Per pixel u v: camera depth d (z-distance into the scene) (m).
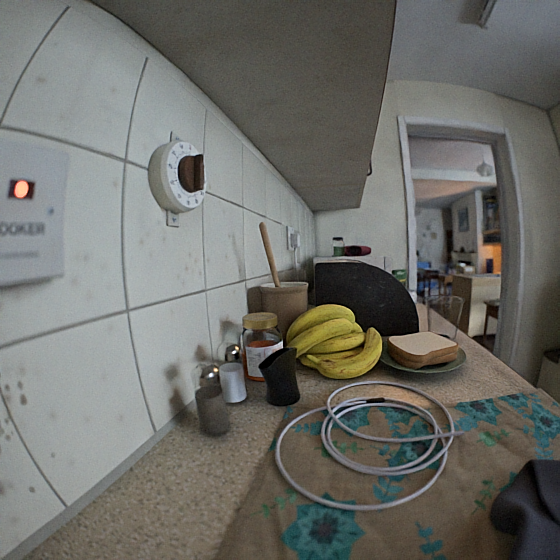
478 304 2.513
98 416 0.160
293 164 0.722
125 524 0.100
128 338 0.213
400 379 0.365
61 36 0.059
